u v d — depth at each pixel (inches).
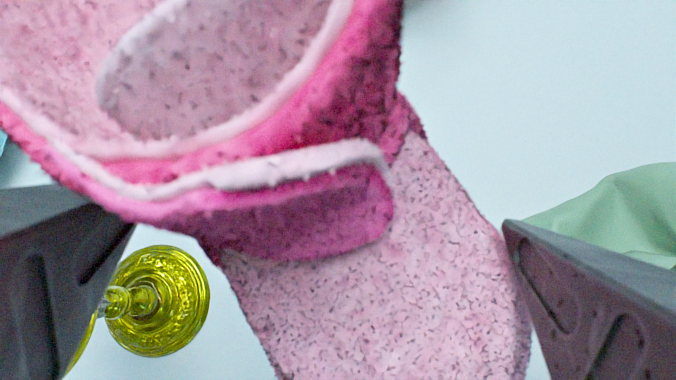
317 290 3.45
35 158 2.35
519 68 11.39
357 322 3.57
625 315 2.60
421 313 3.64
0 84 2.52
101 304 8.26
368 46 2.03
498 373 3.97
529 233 3.80
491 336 3.90
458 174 10.98
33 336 2.44
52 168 2.30
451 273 3.74
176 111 2.29
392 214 3.18
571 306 3.12
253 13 2.09
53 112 2.71
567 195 10.68
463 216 3.89
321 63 2.04
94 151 2.23
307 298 3.50
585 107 11.06
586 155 10.83
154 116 2.26
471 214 3.94
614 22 11.44
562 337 3.12
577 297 3.01
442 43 11.68
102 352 10.78
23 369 2.33
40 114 2.43
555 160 10.87
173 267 10.62
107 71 2.02
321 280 3.41
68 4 3.30
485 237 3.98
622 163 10.73
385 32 2.20
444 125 11.24
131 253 11.14
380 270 3.45
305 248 2.97
